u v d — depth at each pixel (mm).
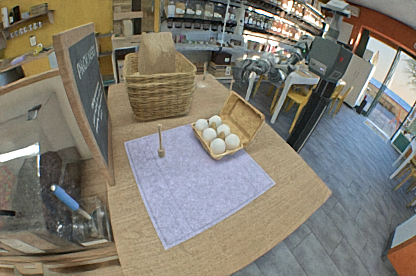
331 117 2783
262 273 813
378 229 966
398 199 1250
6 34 885
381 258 700
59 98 288
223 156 465
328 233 1025
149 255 245
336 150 1948
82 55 214
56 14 1304
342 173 1602
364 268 691
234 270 241
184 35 2343
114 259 318
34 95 243
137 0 1778
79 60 198
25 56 1340
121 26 1969
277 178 427
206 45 2471
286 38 2980
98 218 304
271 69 538
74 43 171
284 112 2526
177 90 509
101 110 358
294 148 1163
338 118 2833
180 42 2492
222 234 299
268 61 518
